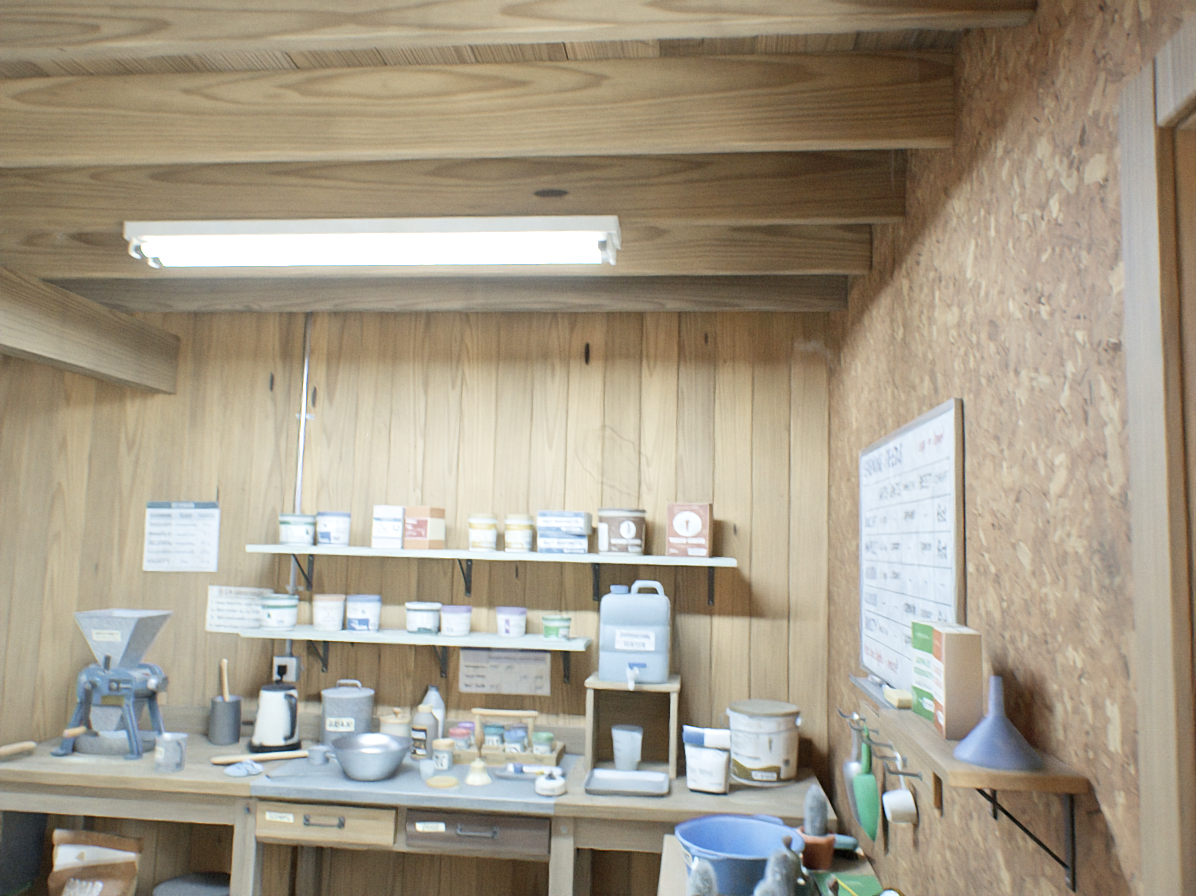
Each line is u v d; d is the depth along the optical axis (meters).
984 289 1.478
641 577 3.225
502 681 3.235
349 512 3.367
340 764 2.758
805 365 3.240
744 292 2.887
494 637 3.106
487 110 1.764
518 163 2.169
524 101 1.758
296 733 3.124
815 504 3.185
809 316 3.256
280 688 3.100
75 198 2.288
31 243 2.735
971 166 1.562
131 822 3.336
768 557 3.184
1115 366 1.007
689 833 2.279
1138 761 0.940
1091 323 1.071
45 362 2.901
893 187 2.064
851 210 2.069
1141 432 0.908
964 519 1.567
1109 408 1.020
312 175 2.224
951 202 1.683
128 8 1.420
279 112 1.812
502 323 3.380
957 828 1.578
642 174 2.132
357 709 3.096
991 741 1.101
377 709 3.280
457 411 3.362
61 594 3.458
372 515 3.356
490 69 1.772
